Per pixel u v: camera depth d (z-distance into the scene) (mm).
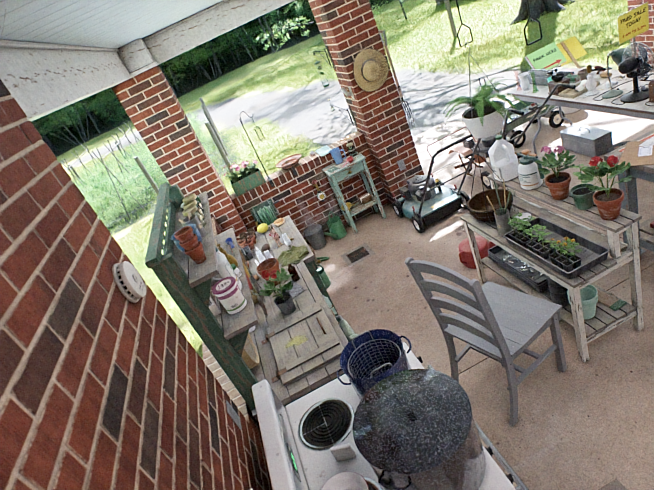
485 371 2773
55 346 886
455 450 1188
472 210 2959
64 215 1220
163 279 1694
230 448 1567
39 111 1440
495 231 2899
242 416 1912
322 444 1688
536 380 2582
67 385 861
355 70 4259
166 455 1107
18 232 959
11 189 1017
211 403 1617
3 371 717
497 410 2524
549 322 2380
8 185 1013
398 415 1304
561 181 2529
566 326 2809
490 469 1369
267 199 4785
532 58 5336
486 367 2795
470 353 2936
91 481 786
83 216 1341
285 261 3100
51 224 1122
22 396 729
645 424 2148
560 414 2360
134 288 1355
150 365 1278
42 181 1192
